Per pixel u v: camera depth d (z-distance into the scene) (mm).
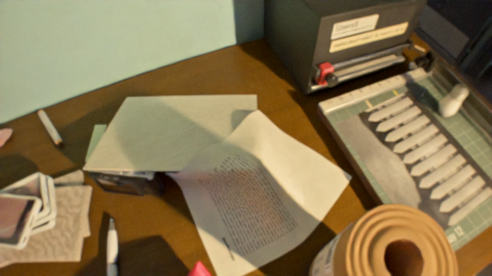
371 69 568
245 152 437
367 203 451
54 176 476
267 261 402
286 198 435
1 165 487
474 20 1447
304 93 584
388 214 244
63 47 495
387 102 533
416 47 677
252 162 420
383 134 491
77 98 583
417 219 240
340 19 433
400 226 237
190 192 463
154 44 586
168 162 421
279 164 469
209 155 421
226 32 643
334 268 251
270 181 423
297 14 480
